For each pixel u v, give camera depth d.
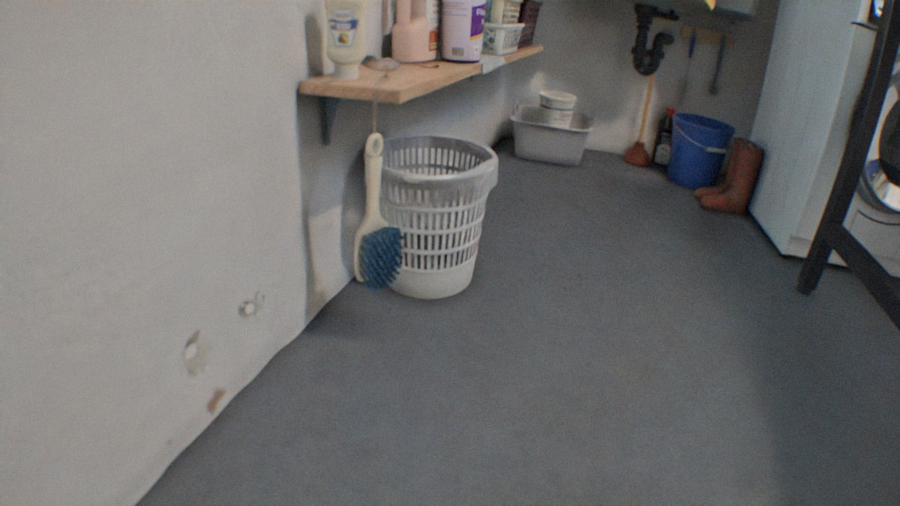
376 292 1.017
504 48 1.237
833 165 1.064
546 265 1.161
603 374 0.822
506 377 0.809
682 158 1.725
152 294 0.525
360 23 0.696
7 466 0.338
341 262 1.002
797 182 1.196
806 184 1.140
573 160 1.848
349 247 1.024
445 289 1.005
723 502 0.572
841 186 0.938
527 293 1.047
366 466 0.627
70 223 0.398
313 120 0.799
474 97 1.665
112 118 0.424
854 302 1.057
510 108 2.146
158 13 0.443
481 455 0.658
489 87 1.833
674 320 0.975
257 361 0.770
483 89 1.756
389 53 1.001
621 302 1.031
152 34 0.444
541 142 1.838
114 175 0.442
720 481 0.605
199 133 0.554
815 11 1.102
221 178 0.614
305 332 0.879
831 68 1.021
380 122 1.039
